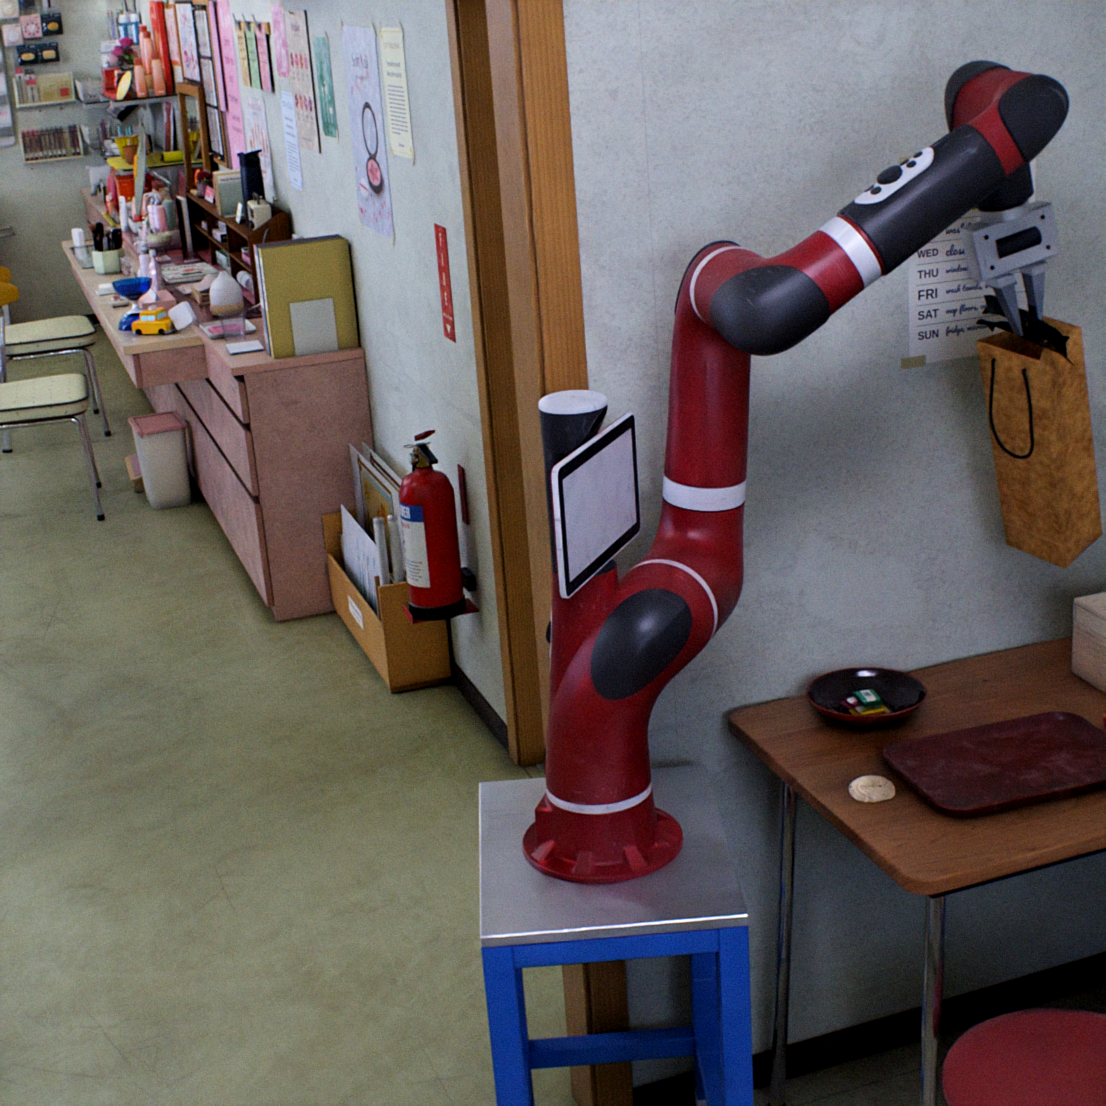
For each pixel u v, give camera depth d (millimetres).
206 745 4178
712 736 2556
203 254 6608
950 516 2580
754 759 2594
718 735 2559
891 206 1959
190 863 3626
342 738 4166
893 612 2598
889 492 2532
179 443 5985
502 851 2269
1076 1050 2099
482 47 3431
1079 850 2097
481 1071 2878
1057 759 2286
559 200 2221
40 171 9074
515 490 3742
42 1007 3139
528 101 2169
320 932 3333
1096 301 2554
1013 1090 2038
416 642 4358
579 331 2284
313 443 4817
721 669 2527
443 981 3144
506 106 2218
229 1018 3073
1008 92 1984
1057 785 2217
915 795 2234
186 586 5274
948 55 2353
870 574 2563
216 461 5476
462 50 3420
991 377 2280
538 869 2212
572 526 2022
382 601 4294
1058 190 2475
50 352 6927
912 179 1964
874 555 2556
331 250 4700
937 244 2432
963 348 2498
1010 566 2645
